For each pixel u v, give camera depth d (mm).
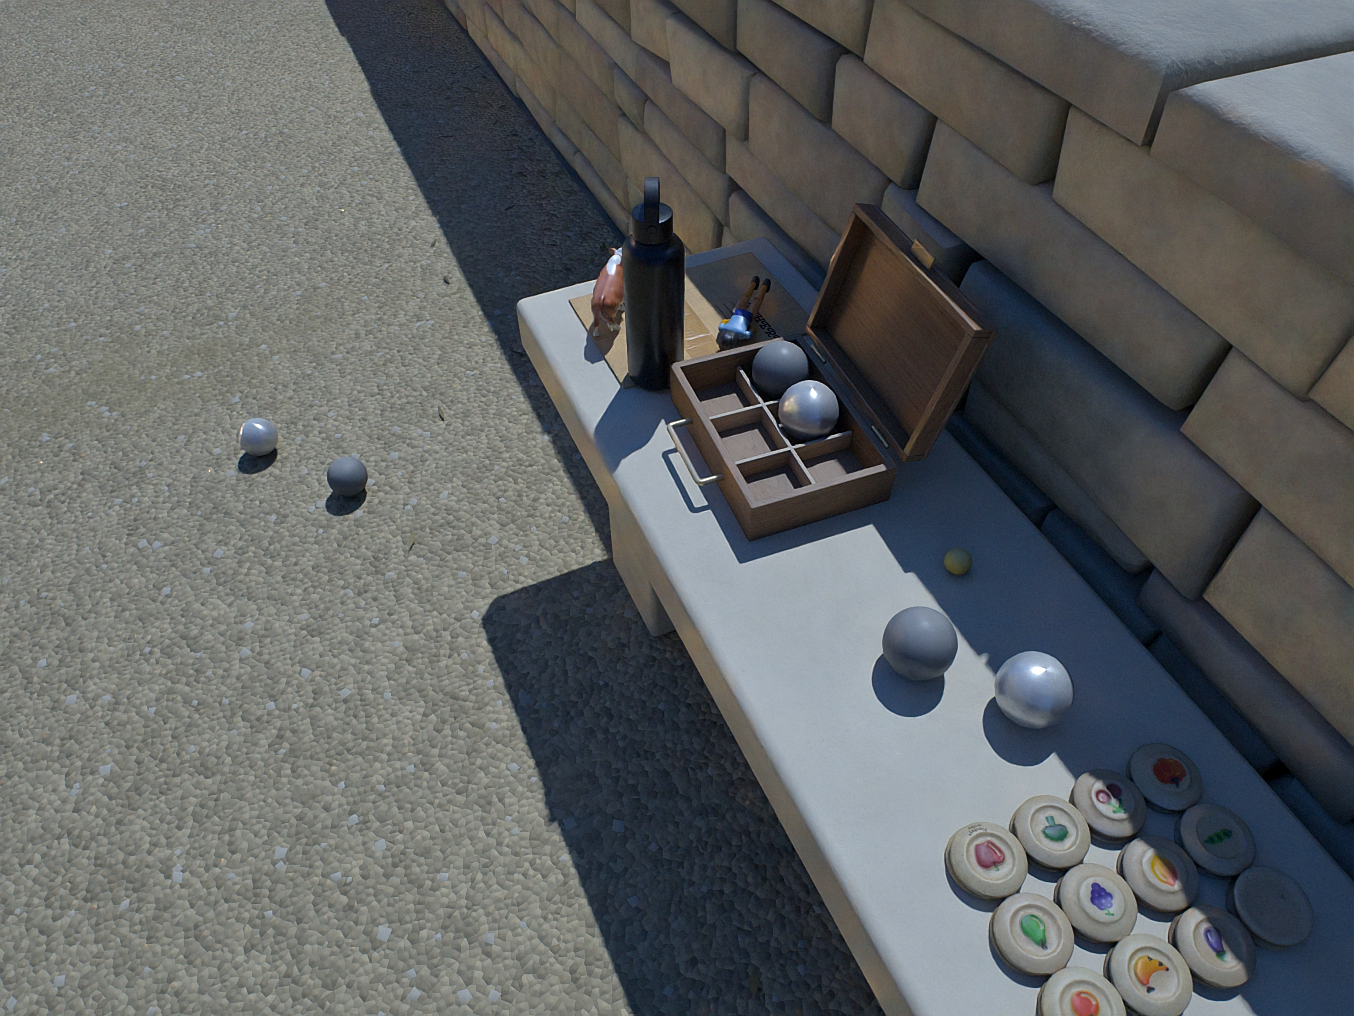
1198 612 914
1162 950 710
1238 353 773
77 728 1363
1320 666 783
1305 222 655
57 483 1703
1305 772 831
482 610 1514
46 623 1490
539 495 1683
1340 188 622
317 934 1171
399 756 1340
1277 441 757
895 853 785
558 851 1248
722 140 1570
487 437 1784
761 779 897
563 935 1174
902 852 786
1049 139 891
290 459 1744
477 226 2286
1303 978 711
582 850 1249
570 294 1320
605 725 1375
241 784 1308
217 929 1172
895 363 1047
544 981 1137
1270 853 780
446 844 1253
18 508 1660
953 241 1086
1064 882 753
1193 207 756
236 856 1237
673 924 1184
